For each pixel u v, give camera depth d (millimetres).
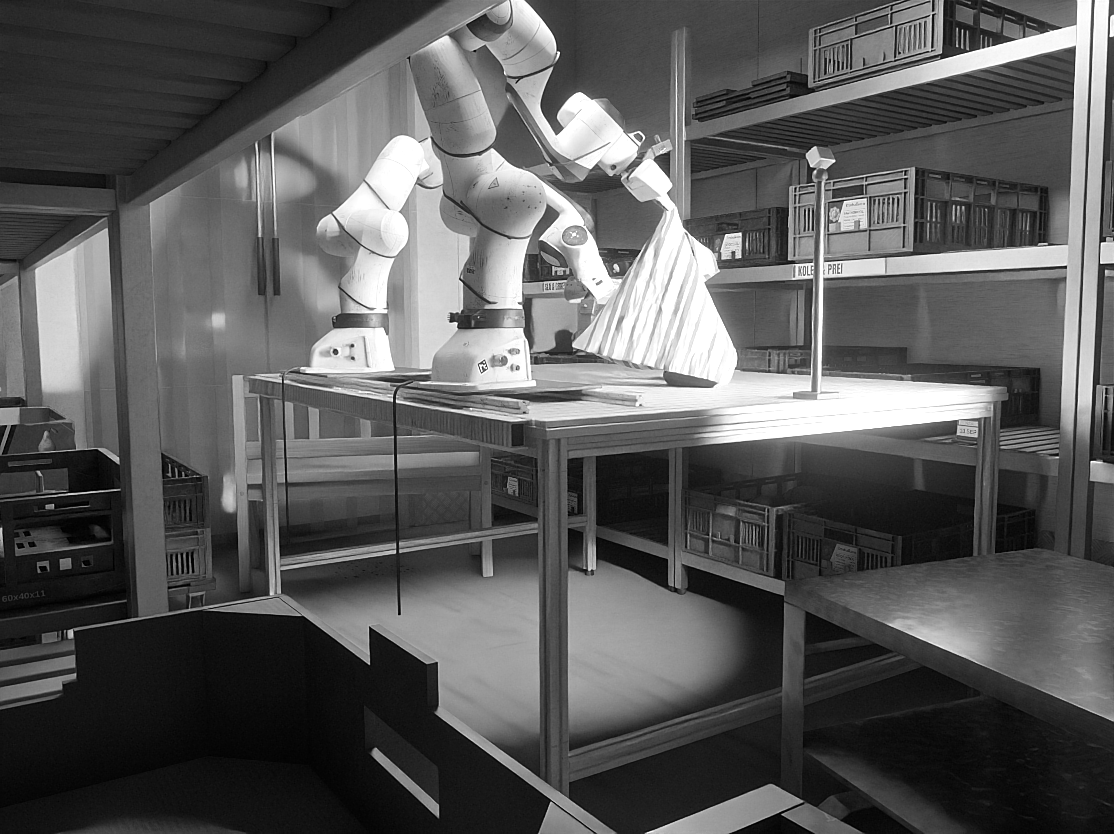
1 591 939
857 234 2393
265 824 535
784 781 1644
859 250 2391
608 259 3618
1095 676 1172
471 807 421
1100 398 1903
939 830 1336
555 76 4338
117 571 999
